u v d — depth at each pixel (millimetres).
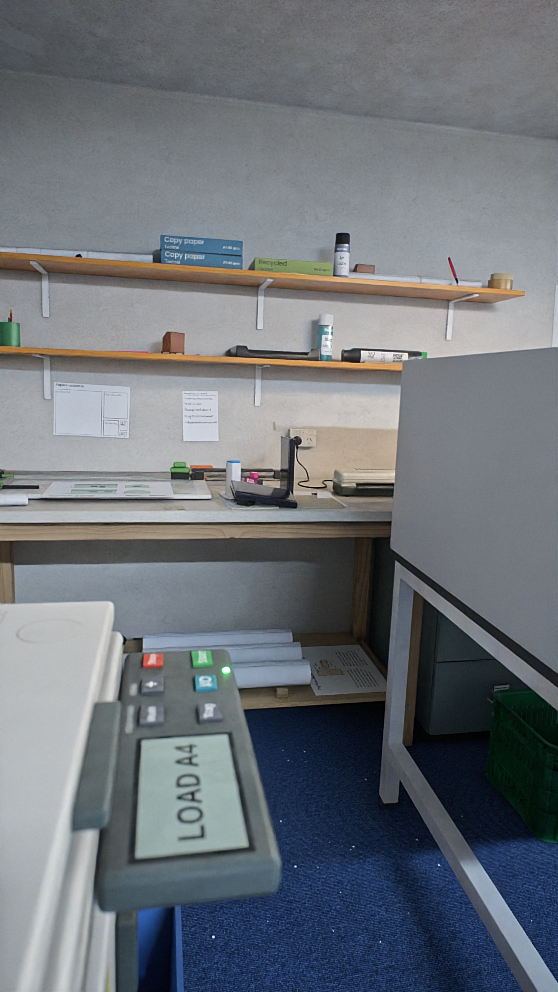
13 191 2362
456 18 1861
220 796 481
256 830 447
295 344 2660
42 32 2024
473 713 2294
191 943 1465
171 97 2412
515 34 1931
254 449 2701
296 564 2824
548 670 1104
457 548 1441
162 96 2405
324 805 1967
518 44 1986
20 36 2053
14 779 394
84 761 428
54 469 2557
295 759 2203
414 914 1571
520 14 1829
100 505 1994
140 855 418
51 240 2415
